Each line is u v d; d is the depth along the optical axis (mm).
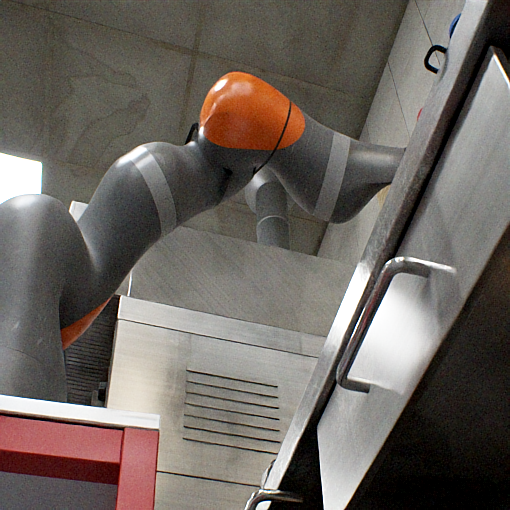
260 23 2545
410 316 575
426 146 565
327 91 2727
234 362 1739
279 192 2923
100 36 2556
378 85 2716
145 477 599
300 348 1835
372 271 651
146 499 586
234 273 1942
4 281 873
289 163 1134
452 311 502
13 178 2944
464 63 516
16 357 820
